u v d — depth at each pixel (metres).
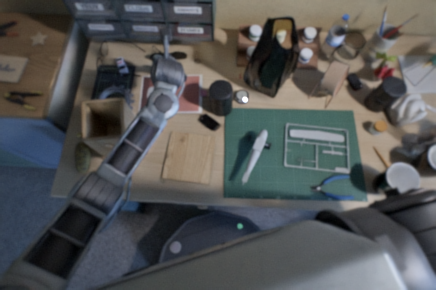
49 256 0.387
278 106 0.867
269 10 0.896
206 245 1.179
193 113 0.860
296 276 0.196
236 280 0.202
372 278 0.194
